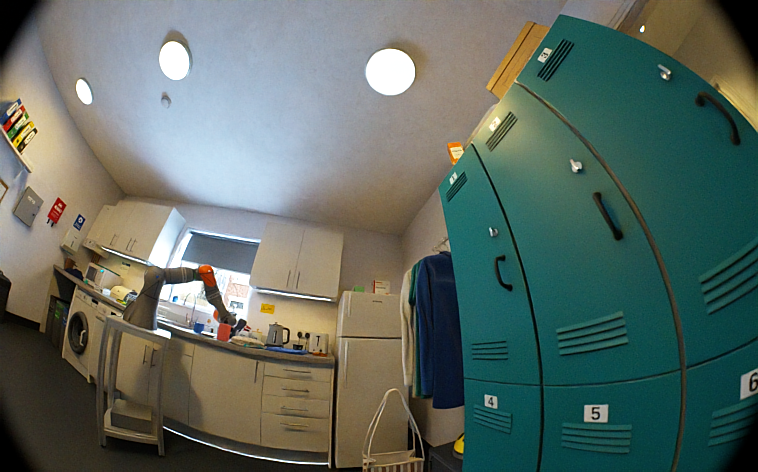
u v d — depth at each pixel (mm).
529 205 424
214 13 452
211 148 1364
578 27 166
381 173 1757
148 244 1338
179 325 1304
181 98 872
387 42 801
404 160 1615
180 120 1032
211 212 2080
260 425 897
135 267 1391
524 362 350
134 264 1397
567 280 300
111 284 1023
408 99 1132
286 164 1638
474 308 575
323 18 657
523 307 400
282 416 982
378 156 1585
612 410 119
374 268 2393
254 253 2136
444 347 724
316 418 1043
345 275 2247
